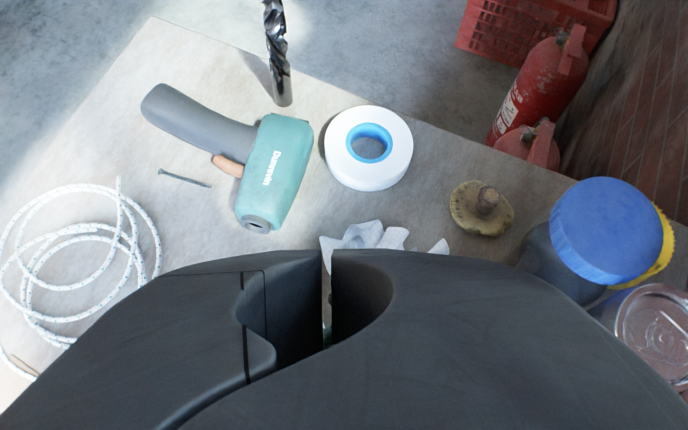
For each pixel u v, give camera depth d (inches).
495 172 19.92
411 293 2.85
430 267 3.44
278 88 19.45
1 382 15.61
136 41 21.46
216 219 18.48
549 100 43.72
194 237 18.16
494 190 17.95
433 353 2.17
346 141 19.22
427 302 2.72
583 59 41.84
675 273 18.66
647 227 12.63
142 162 19.22
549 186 19.80
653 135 29.17
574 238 12.40
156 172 19.09
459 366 2.07
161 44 21.46
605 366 2.05
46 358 16.20
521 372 2.02
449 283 3.03
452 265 3.52
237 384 1.98
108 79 20.63
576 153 45.90
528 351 2.19
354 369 2.05
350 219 18.78
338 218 18.77
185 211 18.54
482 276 3.18
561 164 49.99
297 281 3.93
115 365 2.07
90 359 2.12
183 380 1.97
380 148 20.06
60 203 18.38
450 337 2.32
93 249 17.77
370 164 18.88
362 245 18.25
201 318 2.53
